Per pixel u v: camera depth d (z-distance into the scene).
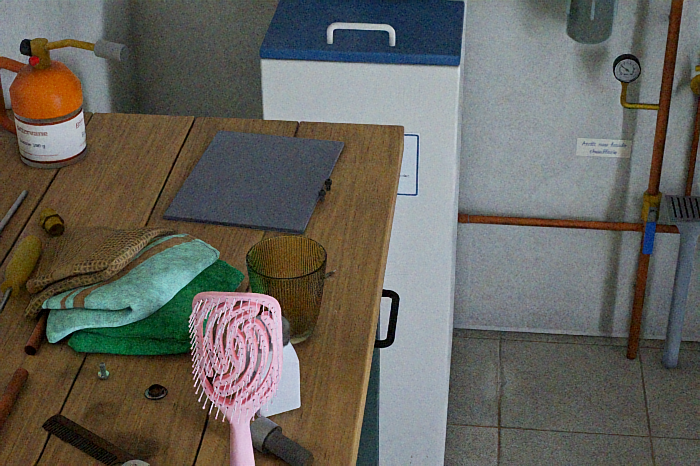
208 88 2.697
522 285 2.865
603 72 2.587
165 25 2.634
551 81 2.609
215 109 2.720
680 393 2.738
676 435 2.623
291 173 1.723
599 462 2.556
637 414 2.680
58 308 1.409
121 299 1.370
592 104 2.625
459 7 2.233
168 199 1.678
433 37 2.122
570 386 2.760
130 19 2.627
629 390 2.748
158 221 1.631
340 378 1.360
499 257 2.834
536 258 2.826
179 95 2.712
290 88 2.122
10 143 1.813
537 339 2.904
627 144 2.662
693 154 2.639
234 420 1.126
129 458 1.249
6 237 1.600
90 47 1.662
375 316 1.470
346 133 1.833
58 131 1.725
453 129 2.130
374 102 2.119
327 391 1.341
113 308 1.378
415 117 2.126
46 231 1.603
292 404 1.311
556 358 2.844
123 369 1.374
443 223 2.223
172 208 1.647
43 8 2.101
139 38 2.654
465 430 2.641
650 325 2.885
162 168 1.749
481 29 2.568
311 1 2.259
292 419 1.303
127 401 1.328
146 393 1.339
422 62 2.070
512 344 2.889
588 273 2.832
